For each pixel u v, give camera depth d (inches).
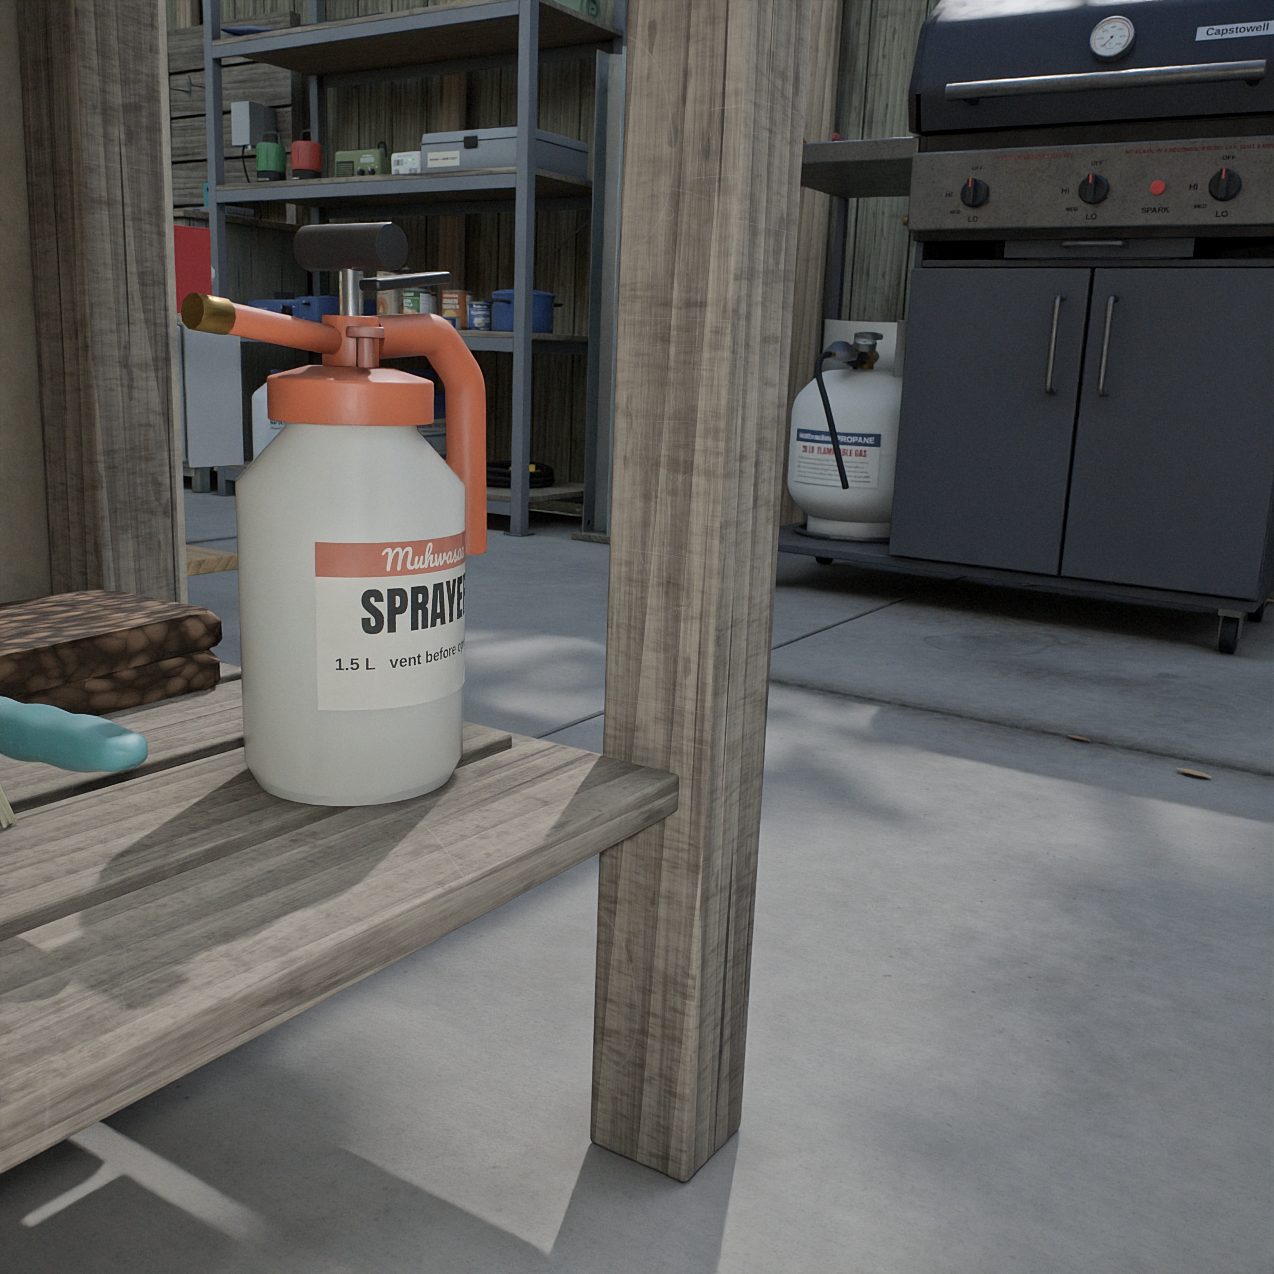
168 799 23.74
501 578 103.80
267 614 23.07
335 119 158.53
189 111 166.14
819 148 93.32
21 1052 15.15
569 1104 31.31
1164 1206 28.28
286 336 22.19
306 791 23.61
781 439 26.72
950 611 97.39
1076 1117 31.58
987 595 105.02
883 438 100.07
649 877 27.45
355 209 155.38
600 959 28.61
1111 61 80.52
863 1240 26.82
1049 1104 32.11
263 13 162.36
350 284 23.43
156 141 35.90
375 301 148.27
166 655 30.34
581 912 42.17
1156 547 85.26
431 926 20.10
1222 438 81.90
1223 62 76.92
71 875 20.21
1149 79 76.64
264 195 140.12
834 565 117.42
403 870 20.95
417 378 23.72
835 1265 26.04
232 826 22.55
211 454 45.36
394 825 22.91
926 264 91.37
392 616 23.05
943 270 90.06
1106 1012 36.88
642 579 26.27
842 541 103.65
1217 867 48.22
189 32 163.73
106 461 36.12
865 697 71.15
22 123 35.39
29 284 36.30
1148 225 80.69
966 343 90.03
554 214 142.89
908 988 37.88
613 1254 26.11
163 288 36.84
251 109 154.25
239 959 17.69
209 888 19.95
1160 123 80.57
